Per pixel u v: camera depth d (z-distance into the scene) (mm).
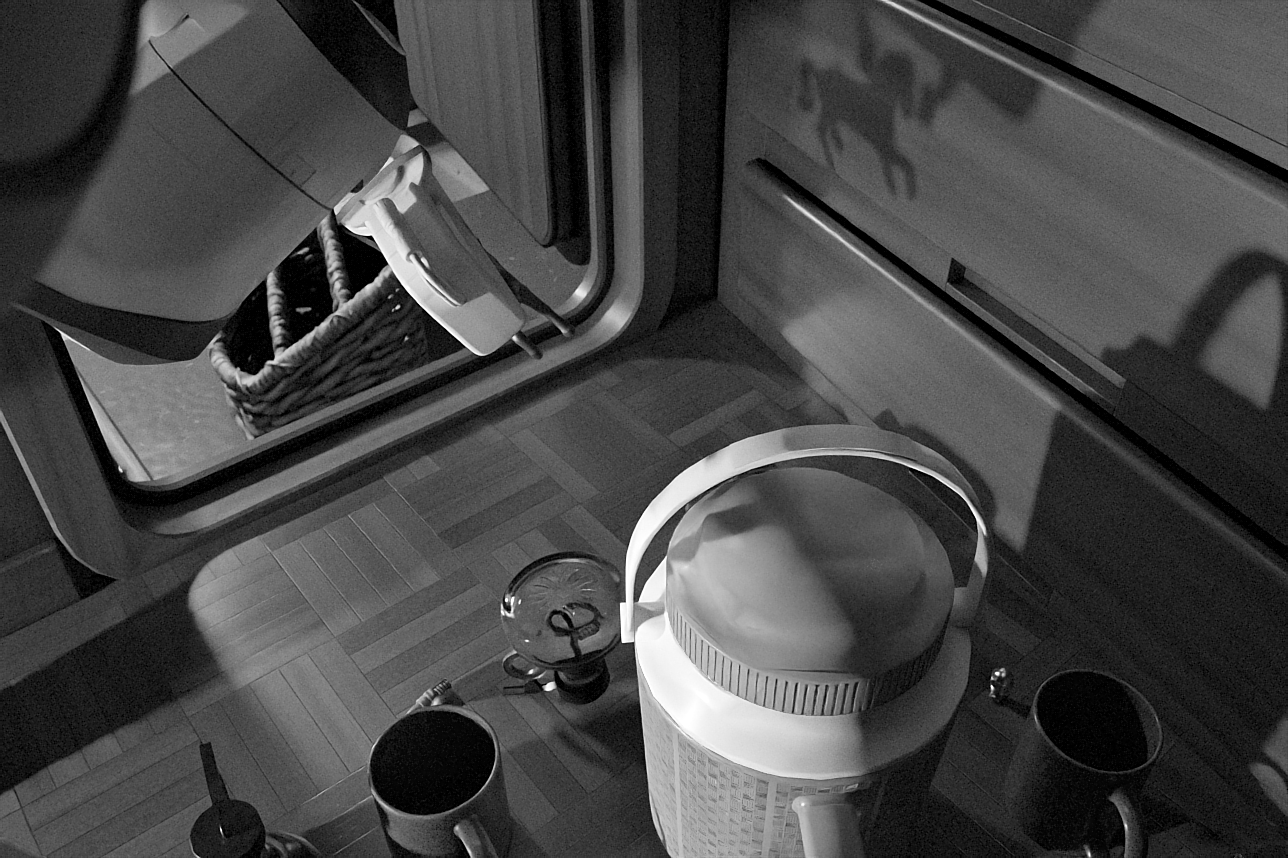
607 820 761
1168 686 776
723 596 563
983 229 801
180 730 816
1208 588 716
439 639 881
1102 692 745
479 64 1292
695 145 1119
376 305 1204
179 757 799
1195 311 659
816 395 1123
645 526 569
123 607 907
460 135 1447
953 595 582
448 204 656
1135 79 670
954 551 956
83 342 432
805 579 566
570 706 833
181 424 1391
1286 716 689
